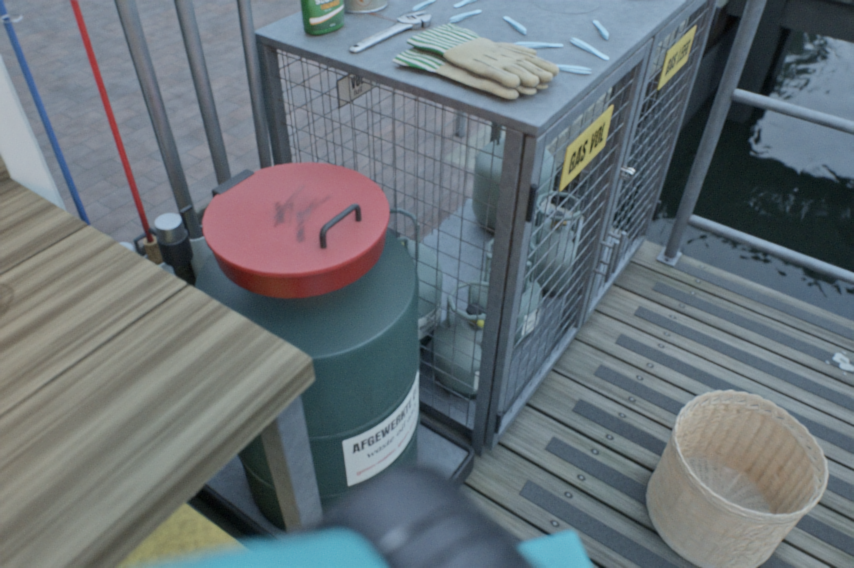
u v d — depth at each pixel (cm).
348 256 93.9
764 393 174.6
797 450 138.1
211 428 63.4
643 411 169.9
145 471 59.8
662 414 169.3
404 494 27.7
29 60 334.8
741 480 154.9
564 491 152.9
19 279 78.6
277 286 93.7
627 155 149.0
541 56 115.2
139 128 284.6
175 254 109.9
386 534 26.1
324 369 98.8
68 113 294.0
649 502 148.4
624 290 203.6
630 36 122.5
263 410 66.5
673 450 134.0
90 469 59.9
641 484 154.2
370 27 123.9
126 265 80.7
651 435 164.2
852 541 143.9
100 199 245.7
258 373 68.5
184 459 60.8
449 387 163.3
